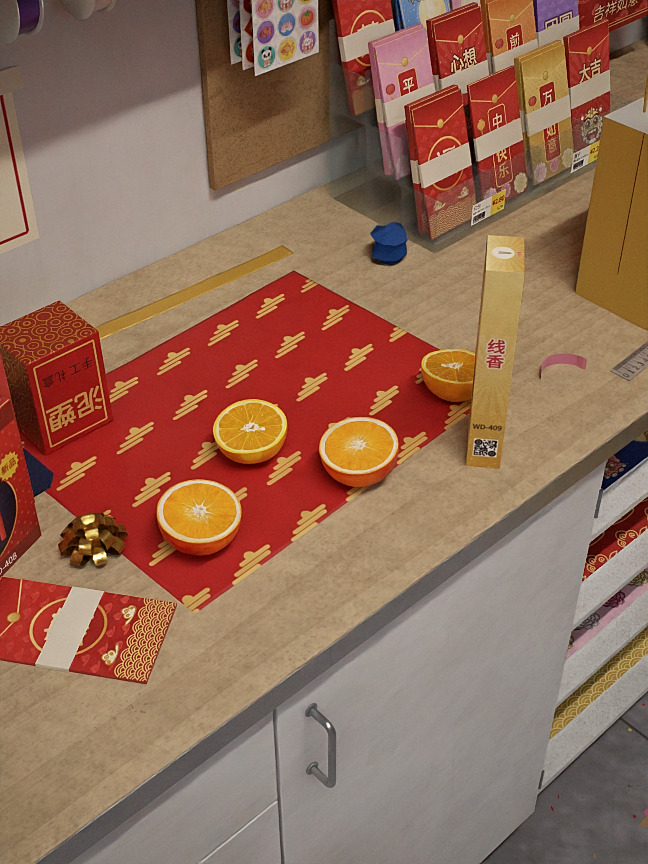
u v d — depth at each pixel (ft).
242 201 5.136
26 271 4.510
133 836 3.228
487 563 3.972
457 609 3.986
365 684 3.774
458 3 5.227
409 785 4.467
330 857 4.273
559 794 6.181
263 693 3.258
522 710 4.943
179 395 4.250
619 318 4.609
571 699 6.237
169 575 3.585
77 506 3.816
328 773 3.682
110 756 3.100
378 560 3.632
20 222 4.364
